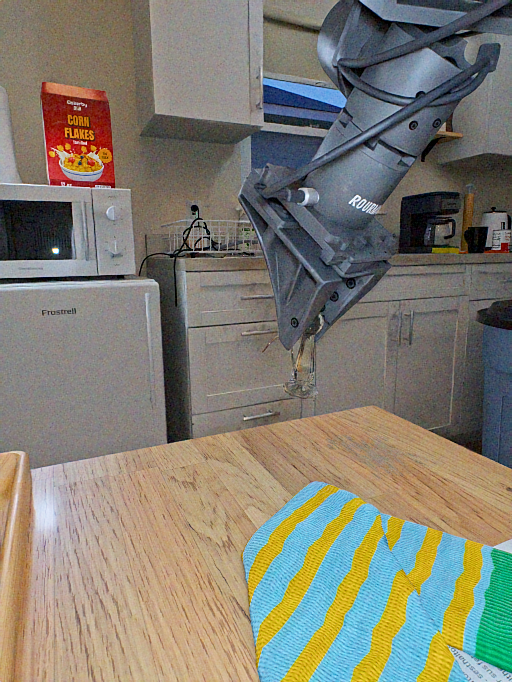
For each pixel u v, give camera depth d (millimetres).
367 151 259
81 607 234
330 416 502
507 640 201
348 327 1638
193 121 1607
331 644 201
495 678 192
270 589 230
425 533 279
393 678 184
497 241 2091
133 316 1268
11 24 1562
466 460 393
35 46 1602
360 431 459
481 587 233
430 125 250
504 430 1564
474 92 2211
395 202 2384
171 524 305
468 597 227
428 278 1762
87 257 1265
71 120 1299
